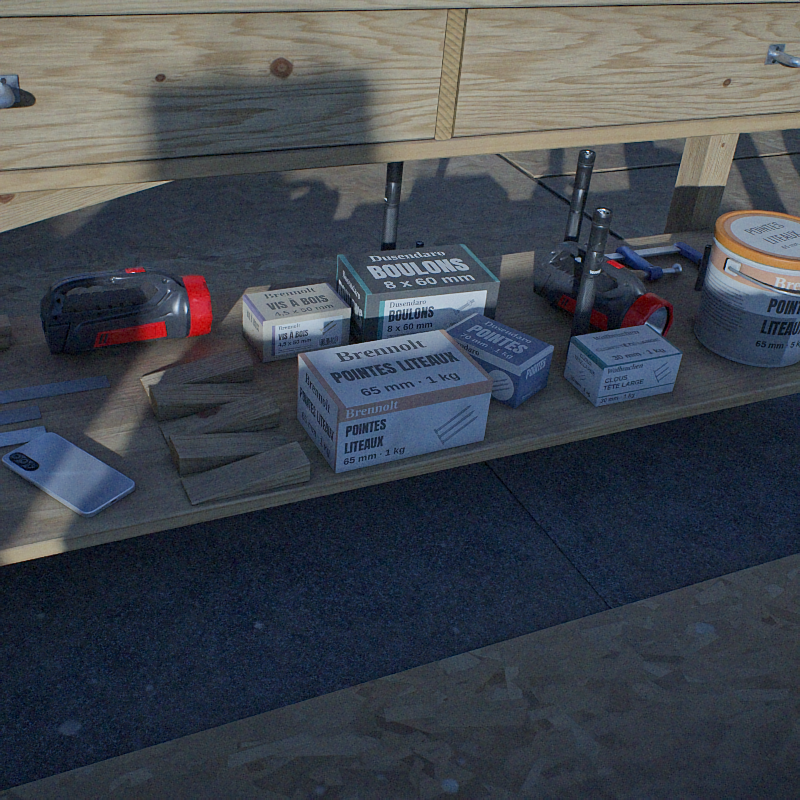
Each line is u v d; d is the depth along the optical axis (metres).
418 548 1.546
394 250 1.662
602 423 1.470
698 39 1.100
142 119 0.893
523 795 1.187
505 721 1.274
